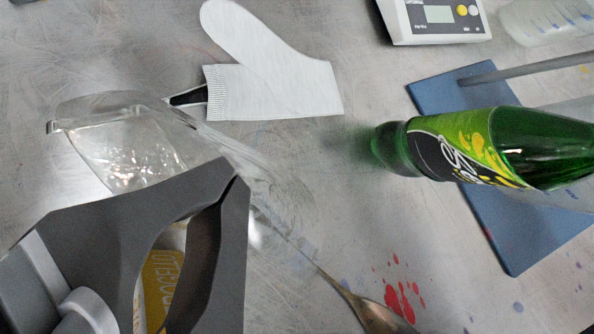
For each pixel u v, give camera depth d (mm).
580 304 336
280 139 347
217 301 99
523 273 337
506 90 445
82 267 84
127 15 375
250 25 404
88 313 70
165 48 367
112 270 88
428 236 333
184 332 91
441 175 283
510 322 312
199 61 368
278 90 368
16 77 316
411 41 424
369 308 290
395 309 295
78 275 83
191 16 394
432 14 438
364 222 326
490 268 332
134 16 377
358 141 366
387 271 309
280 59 390
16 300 75
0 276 76
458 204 357
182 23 387
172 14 390
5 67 319
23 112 303
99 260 88
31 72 322
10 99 306
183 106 330
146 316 148
